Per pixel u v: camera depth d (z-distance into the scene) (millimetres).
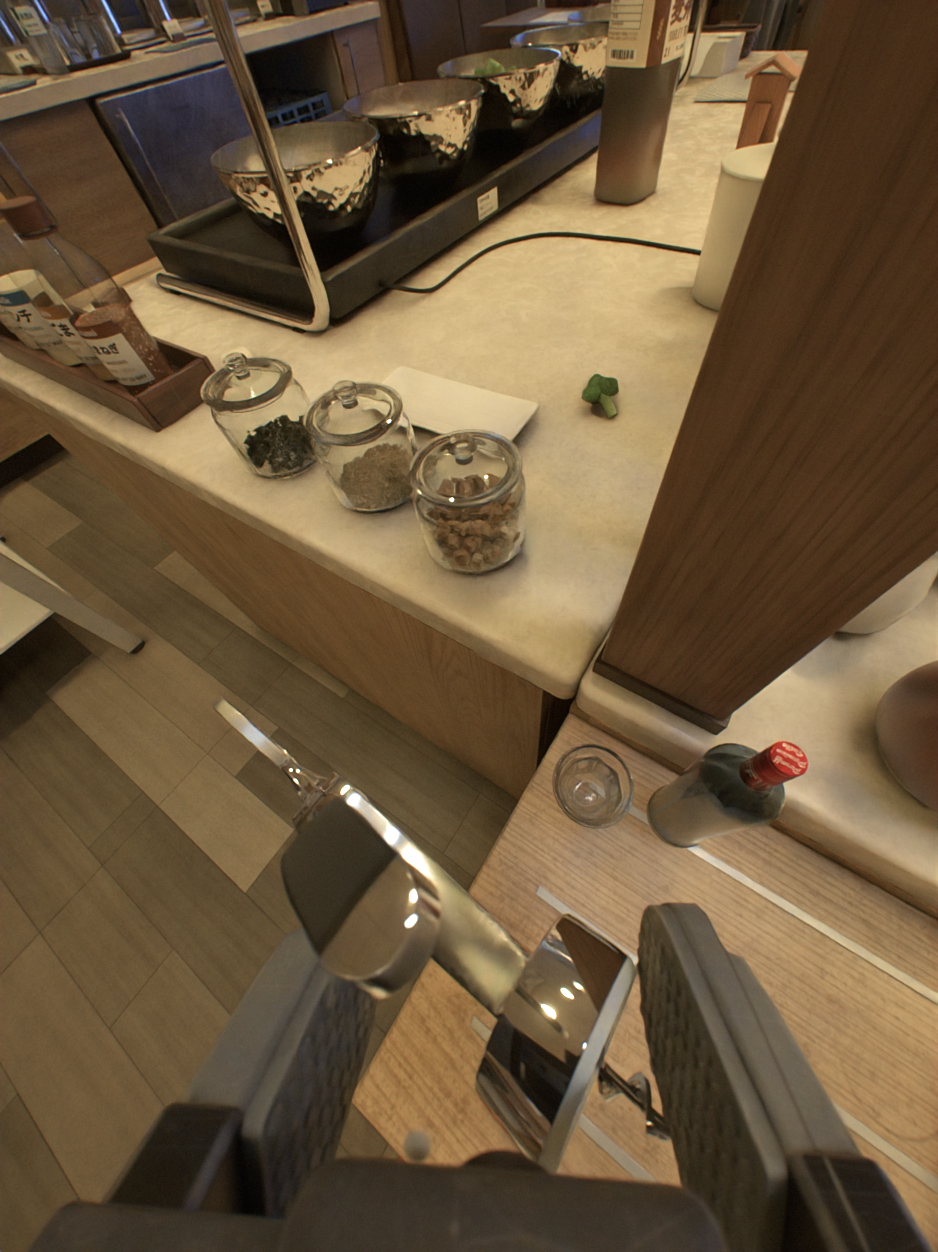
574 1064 81
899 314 97
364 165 562
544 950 96
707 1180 67
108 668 1288
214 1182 52
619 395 484
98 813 1070
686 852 294
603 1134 230
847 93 79
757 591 178
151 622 1365
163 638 1330
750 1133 57
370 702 1170
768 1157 54
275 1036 67
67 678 1280
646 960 99
